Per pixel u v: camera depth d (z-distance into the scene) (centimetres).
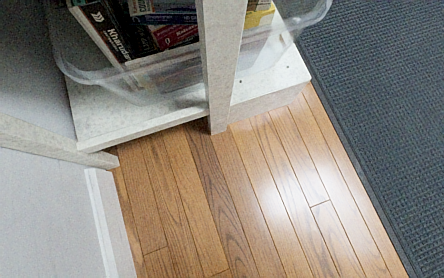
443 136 57.4
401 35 65.1
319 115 57.6
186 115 38.3
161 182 51.1
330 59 61.8
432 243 50.3
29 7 42.4
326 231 50.2
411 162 55.2
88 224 37.7
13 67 32.6
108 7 26.9
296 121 56.9
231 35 21.5
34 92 35.4
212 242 48.4
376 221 51.4
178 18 32.6
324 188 52.8
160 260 46.9
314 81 59.9
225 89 32.5
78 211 36.2
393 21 66.5
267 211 50.7
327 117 57.6
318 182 53.1
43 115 35.7
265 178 52.6
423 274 48.6
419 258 49.2
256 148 54.4
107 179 47.7
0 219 23.2
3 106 28.5
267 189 52.0
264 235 49.3
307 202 51.8
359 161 54.5
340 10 66.4
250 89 44.4
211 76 27.5
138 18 32.2
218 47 22.5
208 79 27.9
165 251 47.4
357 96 59.1
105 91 42.7
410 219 51.4
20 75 33.5
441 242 50.6
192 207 50.0
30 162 29.7
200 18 19.6
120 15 34.0
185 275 46.4
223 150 53.8
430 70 62.5
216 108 38.5
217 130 52.2
